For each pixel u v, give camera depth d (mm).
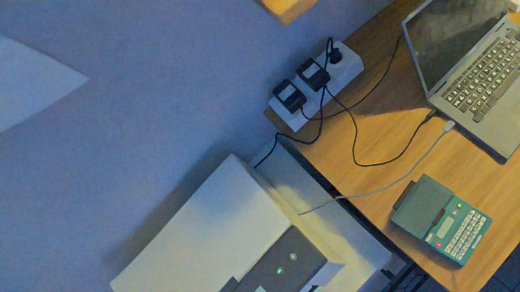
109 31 386
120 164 519
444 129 776
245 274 619
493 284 1376
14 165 397
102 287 648
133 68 443
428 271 686
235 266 616
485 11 781
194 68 546
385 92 820
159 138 566
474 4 734
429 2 624
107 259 614
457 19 717
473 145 782
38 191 437
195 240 627
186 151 650
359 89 820
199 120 634
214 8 503
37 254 495
